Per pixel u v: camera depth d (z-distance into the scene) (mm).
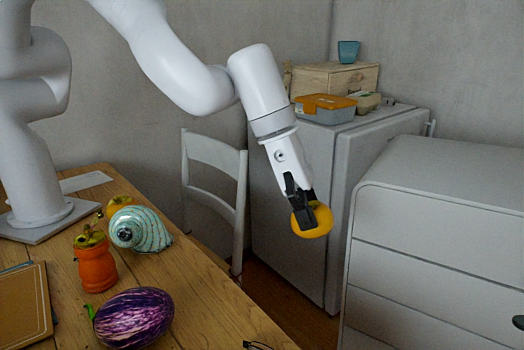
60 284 627
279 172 526
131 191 961
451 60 1329
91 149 1149
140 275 642
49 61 695
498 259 636
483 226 627
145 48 472
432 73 1393
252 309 562
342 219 1222
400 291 767
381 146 1238
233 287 608
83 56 1056
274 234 1591
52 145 1076
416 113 1348
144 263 673
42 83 748
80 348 507
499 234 619
